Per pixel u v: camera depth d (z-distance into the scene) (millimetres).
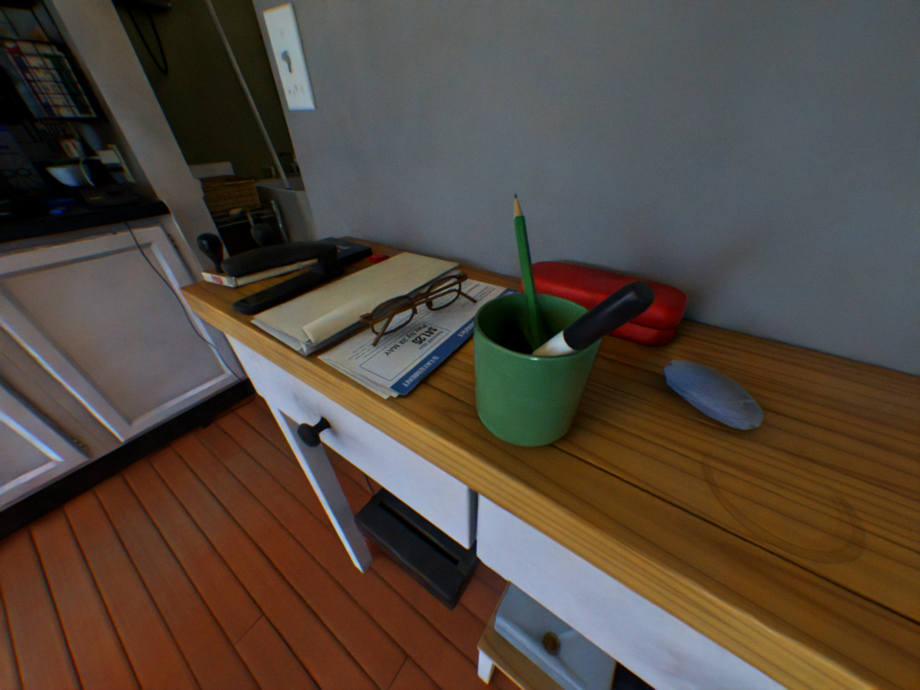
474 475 213
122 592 932
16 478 987
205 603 910
